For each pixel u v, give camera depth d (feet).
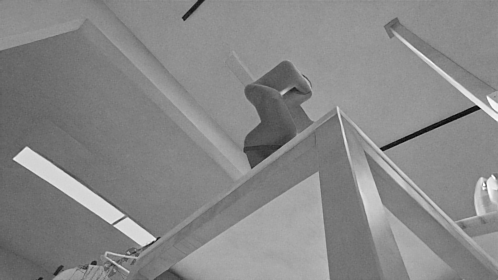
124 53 6.653
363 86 7.168
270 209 1.358
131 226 11.482
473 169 8.037
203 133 7.551
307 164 1.050
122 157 9.658
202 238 1.382
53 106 8.887
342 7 6.311
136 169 9.879
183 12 6.829
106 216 11.327
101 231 12.061
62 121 9.157
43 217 11.974
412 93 7.116
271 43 6.902
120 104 8.502
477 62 6.596
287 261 1.554
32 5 5.416
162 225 11.371
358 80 7.103
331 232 0.656
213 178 9.620
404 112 7.401
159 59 7.550
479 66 6.635
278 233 1.443
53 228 12.307
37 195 11.269
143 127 8.846
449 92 7.004
